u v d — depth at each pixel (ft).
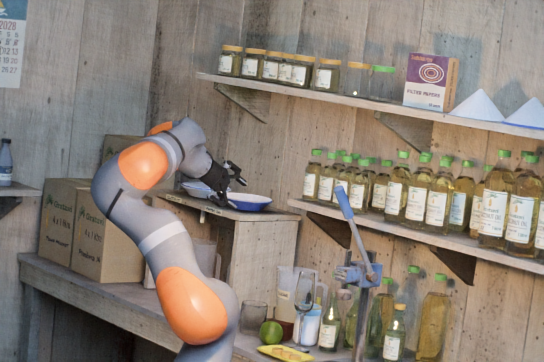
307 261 14.223
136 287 14.443
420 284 12.932
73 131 15.873
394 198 12.329
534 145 11.856
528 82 11.916
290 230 13.658
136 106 16.446
